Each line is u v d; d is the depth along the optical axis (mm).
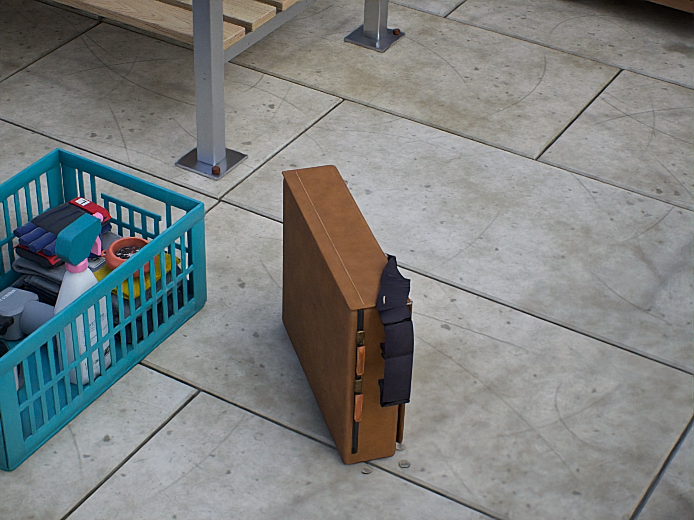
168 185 2672
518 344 2319
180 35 2635
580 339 2335
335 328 1993
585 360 2291
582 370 2271
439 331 2341
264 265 2475
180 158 2749
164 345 2291
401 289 1939
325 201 2121
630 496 2046
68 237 2061
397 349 1912
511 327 2355
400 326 1901
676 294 2442
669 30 3260
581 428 2160
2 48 3095
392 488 2045
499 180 2719
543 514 2012
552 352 2305
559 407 2198
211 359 2266
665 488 2061
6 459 2034
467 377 2249
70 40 3144
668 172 2762
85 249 2094
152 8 2706
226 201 2641
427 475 2069
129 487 2030
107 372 2182
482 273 2474
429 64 3089
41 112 2876
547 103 2966
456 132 2863
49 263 2269
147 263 2232
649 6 3359
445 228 2582
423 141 2827
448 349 2304
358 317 1922
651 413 2192
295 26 3217
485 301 2410
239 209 2613
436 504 2022
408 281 1954
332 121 2879
